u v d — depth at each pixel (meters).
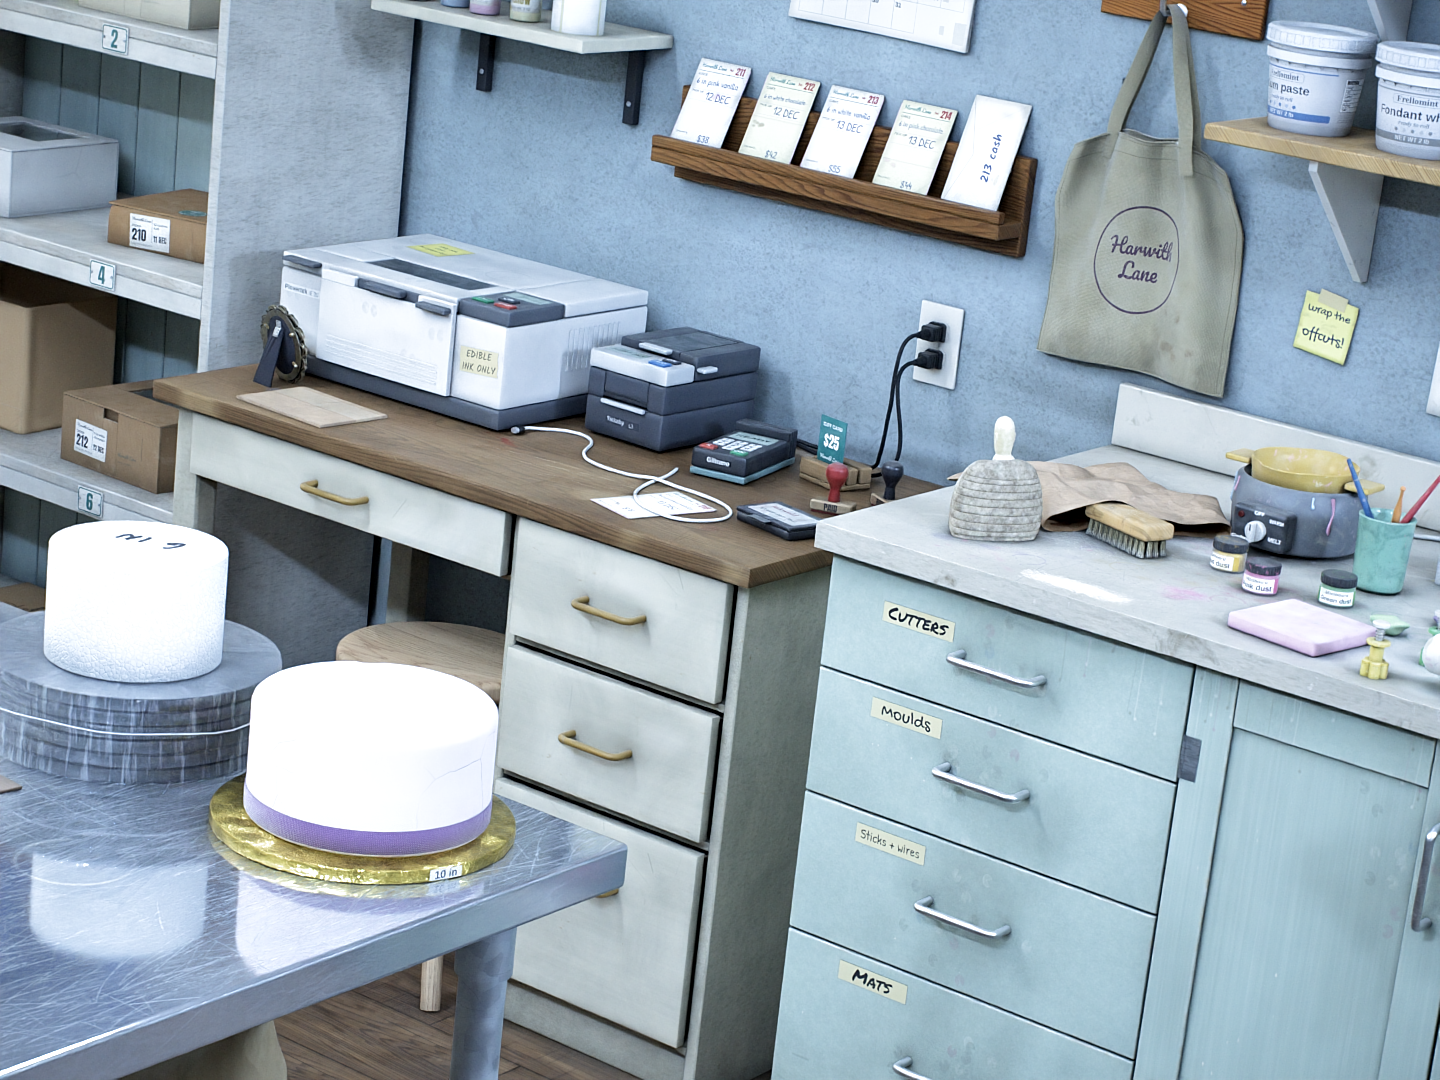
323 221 4.955
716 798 4.175
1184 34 4.187
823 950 3.967
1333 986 3.543
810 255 4.646
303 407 4.567
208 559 2.770
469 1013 2.734
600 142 4.848
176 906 2.493
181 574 2.732
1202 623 3.597
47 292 5.472
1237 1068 3.634
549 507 4.230
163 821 2.658
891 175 4.478
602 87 4.829
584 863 2.675
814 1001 3.989
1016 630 3.722
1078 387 4.409
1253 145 3.947
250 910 2.501
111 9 4.909
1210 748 3.585
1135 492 3.991
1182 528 3.980
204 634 2.770
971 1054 3.856
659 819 4.215
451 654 4.590
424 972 4.489
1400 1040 3.498
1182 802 3.617
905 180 4.463
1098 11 4.299
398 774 2.580
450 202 5.048
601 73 4.826
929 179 4.444
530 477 4.351
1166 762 3.628
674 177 4.774
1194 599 3.686
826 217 4.619
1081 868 3.719
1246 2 4.152
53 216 5.195
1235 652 3.522
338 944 2.457
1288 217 4.178
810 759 3.933
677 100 4.748
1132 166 4.247
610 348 4.595
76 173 5.239
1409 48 3.903
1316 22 4.111
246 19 4.719
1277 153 3.931
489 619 5.137
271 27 4.764
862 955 3.935
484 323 4.538
